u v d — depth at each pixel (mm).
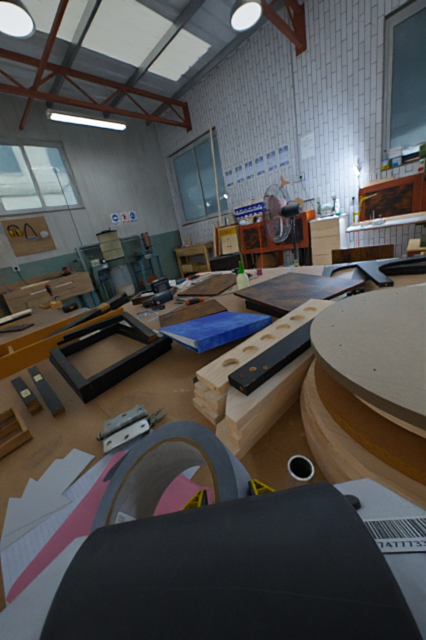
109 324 1020
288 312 750
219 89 4259
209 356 695
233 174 4668
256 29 3365
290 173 3966
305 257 4240
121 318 1045
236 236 4667
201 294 1329
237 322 748
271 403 401
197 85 4515
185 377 621
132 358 679
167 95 4601
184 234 6214
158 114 5043
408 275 937
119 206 5037
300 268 1431
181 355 739
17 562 309
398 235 3315
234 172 4639
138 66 3676
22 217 3836
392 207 2959
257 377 407
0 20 1826
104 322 1013
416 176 2718
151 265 5483
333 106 3289
